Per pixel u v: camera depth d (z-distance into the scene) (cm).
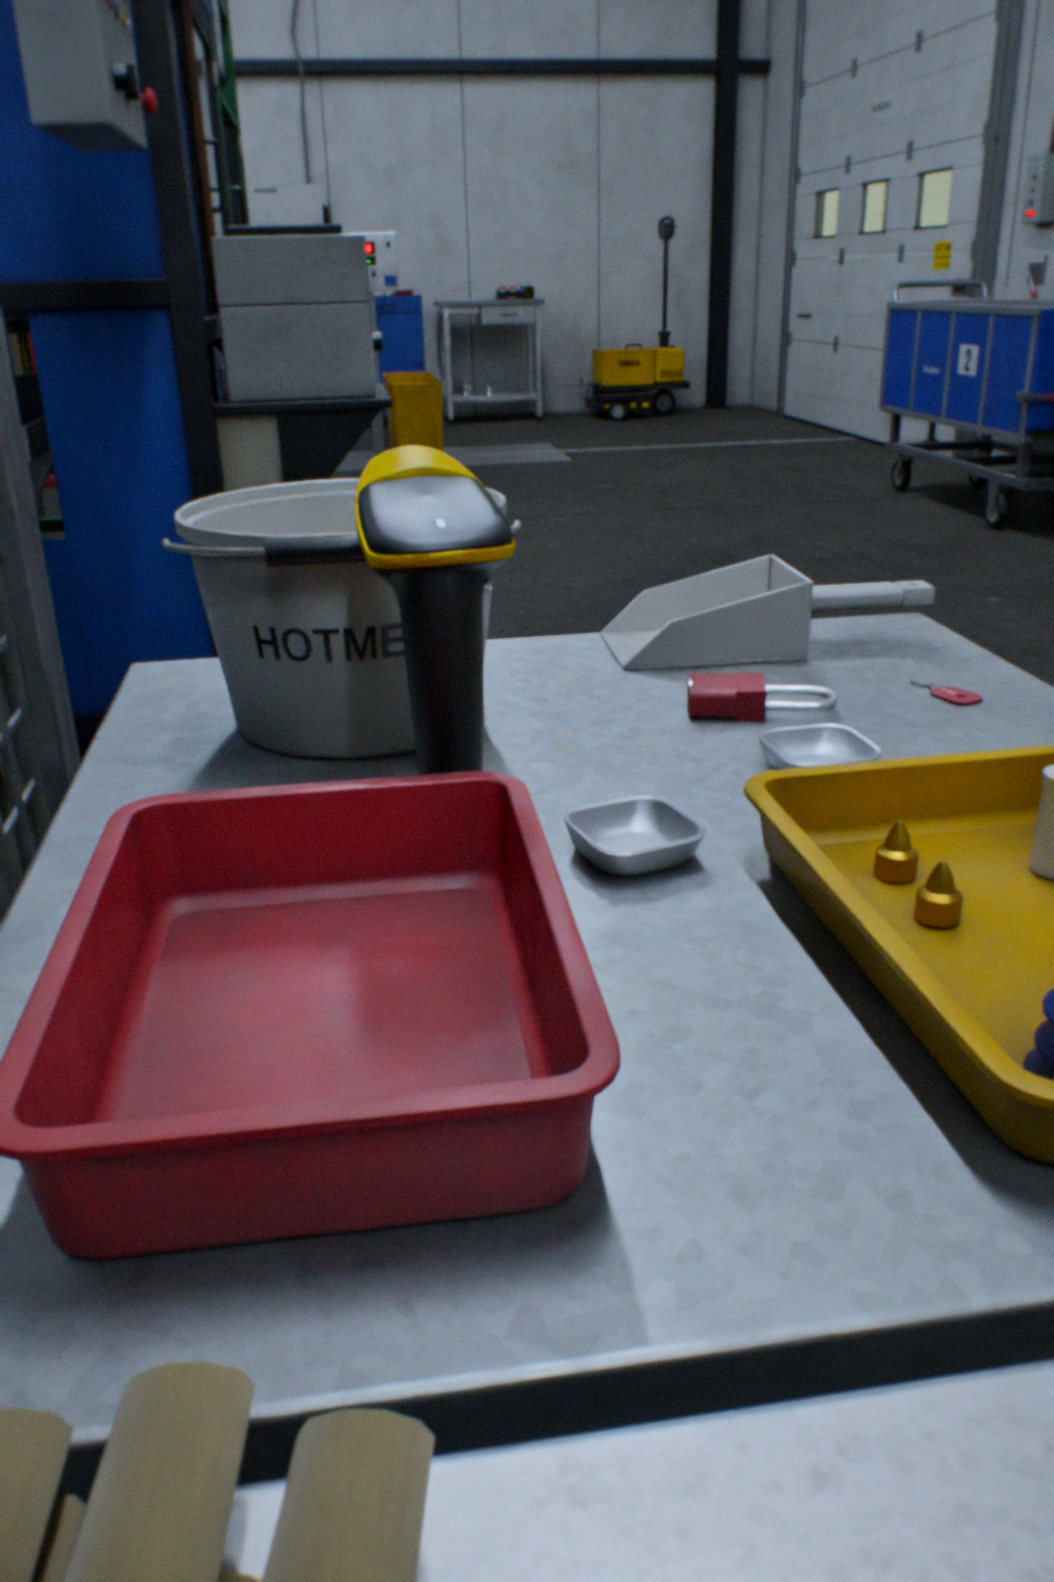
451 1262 33.2
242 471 260.0
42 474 265.6
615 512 584.9
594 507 598.9
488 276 971.0
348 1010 44.4
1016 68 611.7
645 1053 42.0
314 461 260.1
